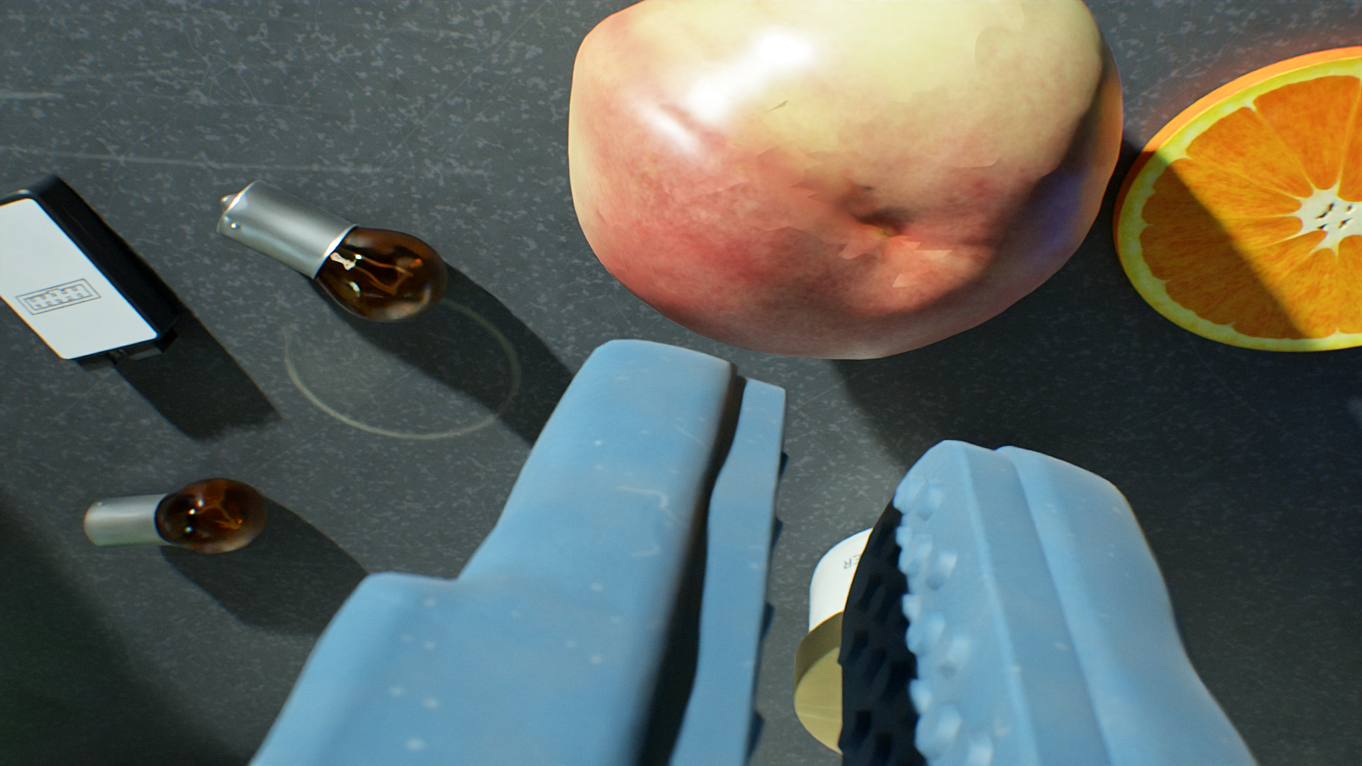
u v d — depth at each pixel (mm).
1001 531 65
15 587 367
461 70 247
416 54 245
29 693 402
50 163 269
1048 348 279
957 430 297
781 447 67
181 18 244
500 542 52
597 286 278
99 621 374
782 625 349
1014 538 65
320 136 259
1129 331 274
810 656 293
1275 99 231
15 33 249
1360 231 247
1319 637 334
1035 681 52
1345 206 244
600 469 59
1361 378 278
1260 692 351
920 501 74
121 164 268
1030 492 70
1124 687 53
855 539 319
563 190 263
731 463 63
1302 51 230
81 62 252
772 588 340
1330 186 241
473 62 245
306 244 258
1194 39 230
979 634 58
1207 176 242
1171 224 249
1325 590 322
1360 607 326
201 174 268
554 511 54
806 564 332
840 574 312
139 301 281
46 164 269
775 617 347
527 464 65
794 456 307
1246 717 359
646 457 61
